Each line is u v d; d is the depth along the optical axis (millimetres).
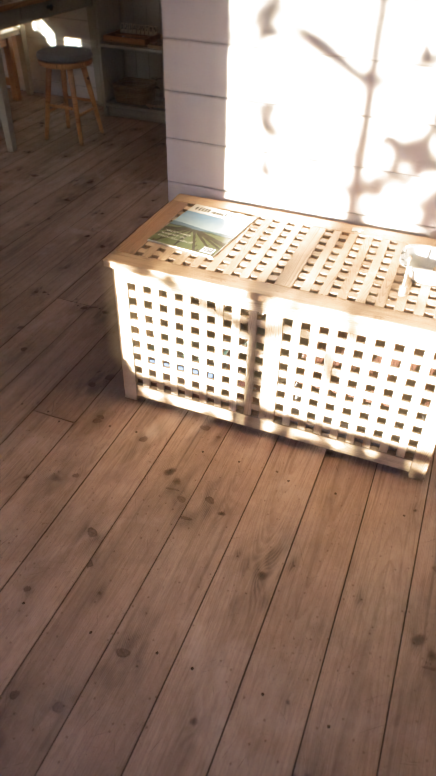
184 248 1732
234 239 1794
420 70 1620
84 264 2677
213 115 1891
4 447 1822
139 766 1181
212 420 1933
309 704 1277
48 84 3710
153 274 1649
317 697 1288
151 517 1637
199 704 1272
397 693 1298
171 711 1260
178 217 1886
